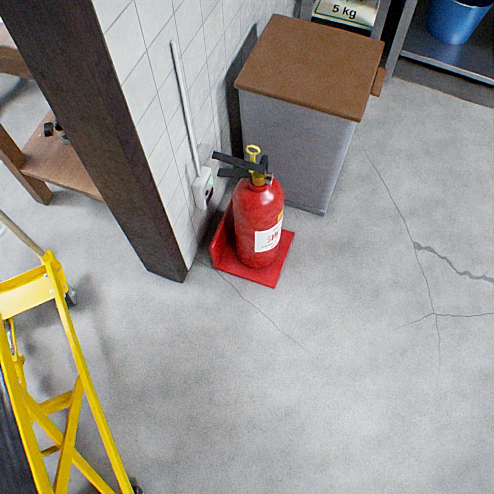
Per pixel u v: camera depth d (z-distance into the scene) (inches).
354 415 46.93
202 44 34.61
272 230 44.67
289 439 45.90
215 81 40.70
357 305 52.21
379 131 63.02
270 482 44.01
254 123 44.49
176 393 47.88
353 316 51.65
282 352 49.89
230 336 50.63
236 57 44.14
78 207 57.54
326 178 48.90
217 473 44.37
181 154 38.79
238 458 45.05
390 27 72.93
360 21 62.55
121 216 39.79
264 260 51.30
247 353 49.83
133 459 44.80
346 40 42.45
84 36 20.20
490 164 60.96
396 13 74.68
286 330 50.96
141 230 41.22
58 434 32.15
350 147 61.73
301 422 46.66
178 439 45.80
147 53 26.77
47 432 30.76
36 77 23.98
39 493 21.80
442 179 59.72
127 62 24.92
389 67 64.14
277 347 50.13
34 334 50.35
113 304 52.07
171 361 49.36
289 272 53.93
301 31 42.91
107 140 27.94
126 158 29.33
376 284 53.31
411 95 66.15
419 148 61.87
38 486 21.96
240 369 49.07
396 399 47.61
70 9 18.46
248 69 40.53
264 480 44.10
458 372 48.76
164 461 44.80
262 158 40.29
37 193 54.61
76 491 43.19
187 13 29.96
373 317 51.60
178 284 53.20
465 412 46.83
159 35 27.36
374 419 46.72
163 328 50.94
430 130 63.30
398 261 54.57
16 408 23.77
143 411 46.98
